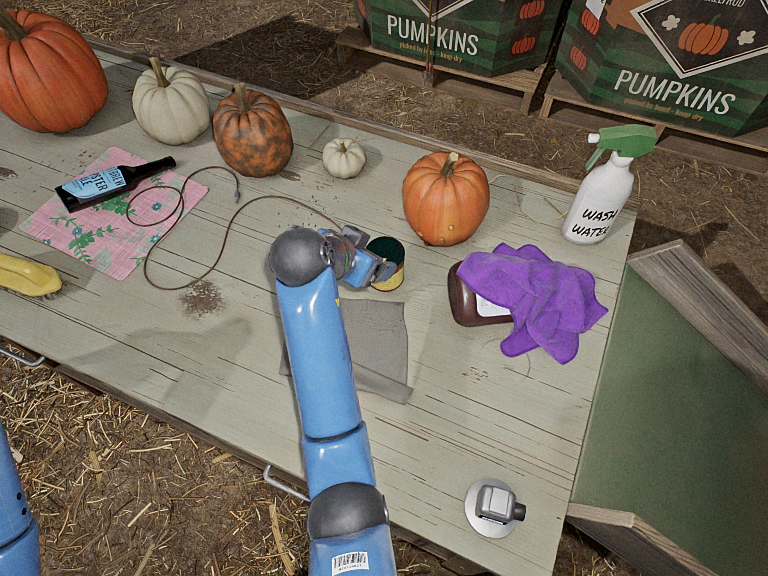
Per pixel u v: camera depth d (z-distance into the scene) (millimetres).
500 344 843
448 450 765
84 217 1014
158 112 1028
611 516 664
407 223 997
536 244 965
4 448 601
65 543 1465
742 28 1770
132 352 859
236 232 992
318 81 2553
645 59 1979
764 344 971
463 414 794
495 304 819
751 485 982
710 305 946
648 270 939
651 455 846
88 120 1135
